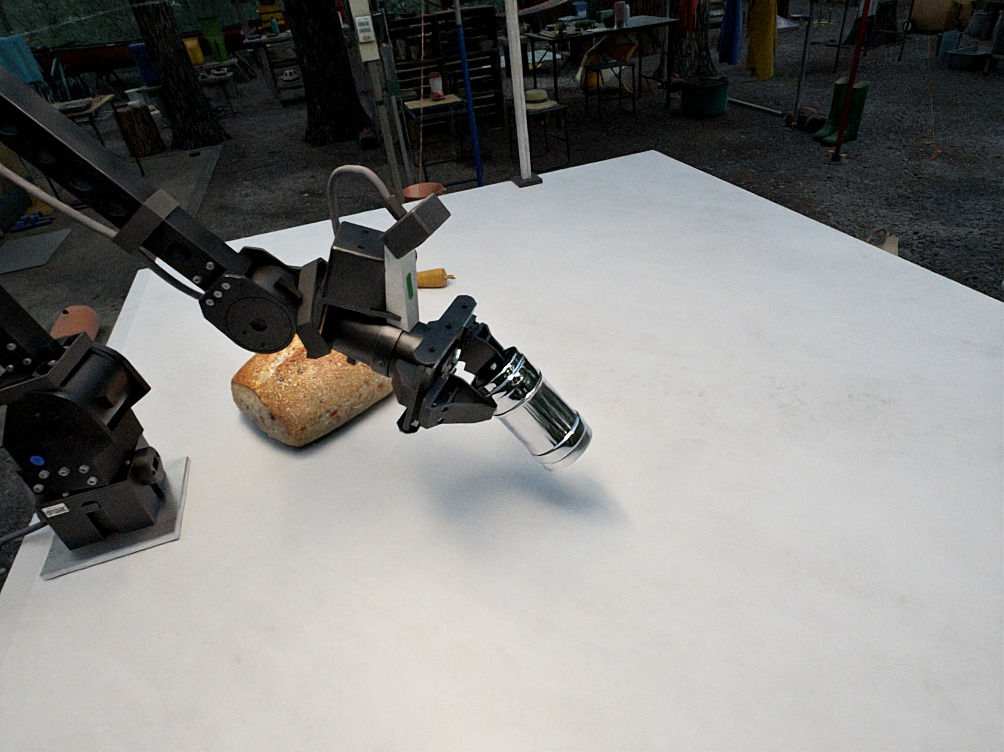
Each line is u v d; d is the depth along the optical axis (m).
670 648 0.477
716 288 0.939
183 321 1.036
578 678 0.465
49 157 0.455
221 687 0.489
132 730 0.468
